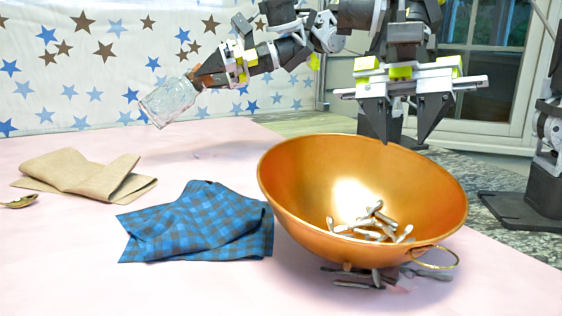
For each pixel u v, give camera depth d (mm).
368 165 619
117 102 1098
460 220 458
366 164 620
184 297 442
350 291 460
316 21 880
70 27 997
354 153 623
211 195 594
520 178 817
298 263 510
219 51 757
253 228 577
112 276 475
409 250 408
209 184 626
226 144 979
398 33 500
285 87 1337
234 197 615
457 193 512
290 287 462
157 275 479
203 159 874
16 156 862
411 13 570
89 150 912
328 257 451
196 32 1148
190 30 1139
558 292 468
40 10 959
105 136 1017
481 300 450
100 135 1025
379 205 590
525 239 584
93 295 442
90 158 862
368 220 569
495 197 697
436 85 530
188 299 439
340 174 622
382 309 433
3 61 951
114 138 1002
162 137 1024
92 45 1031
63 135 1019
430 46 561
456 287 471
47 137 997
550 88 630
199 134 1055
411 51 543
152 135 1038
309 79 1374
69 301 432
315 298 446
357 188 616
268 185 532
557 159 603
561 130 592
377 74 582
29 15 951
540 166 654
